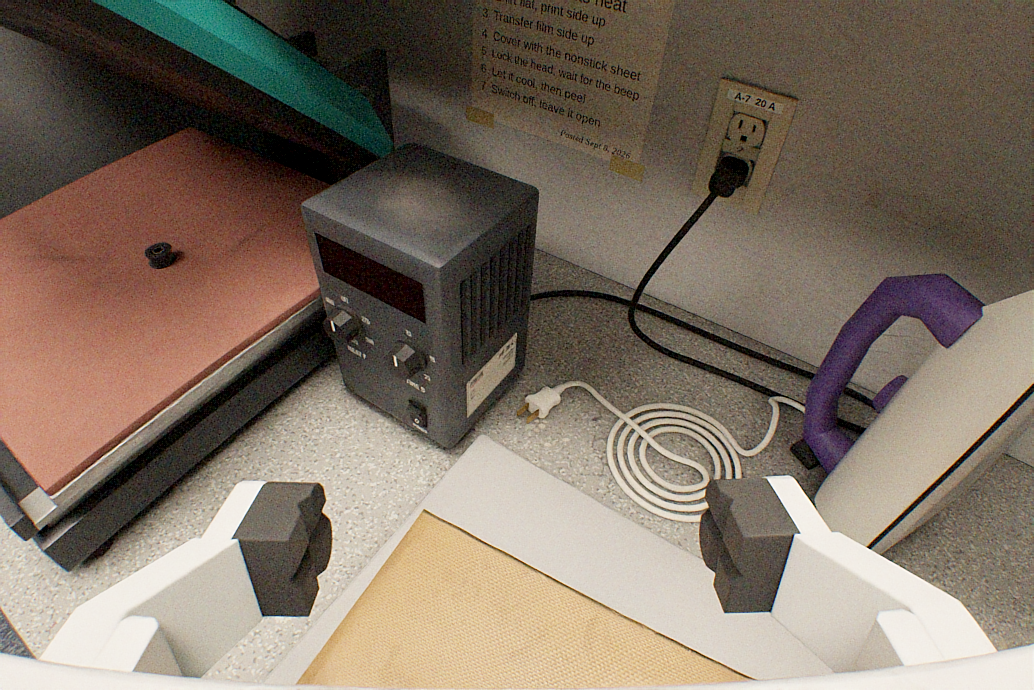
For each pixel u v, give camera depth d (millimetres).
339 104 433
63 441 370
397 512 476
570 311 659
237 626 90
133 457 433
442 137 725
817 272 555
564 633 401
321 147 456
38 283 484
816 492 503
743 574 91
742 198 550
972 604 429
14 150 618
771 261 577
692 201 587
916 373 396
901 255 498
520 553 443
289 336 530
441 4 609
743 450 524
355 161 462
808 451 521
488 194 420
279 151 677
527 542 449
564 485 486
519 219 422
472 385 478
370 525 467
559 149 639
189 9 307
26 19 317
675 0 479
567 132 619
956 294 362
